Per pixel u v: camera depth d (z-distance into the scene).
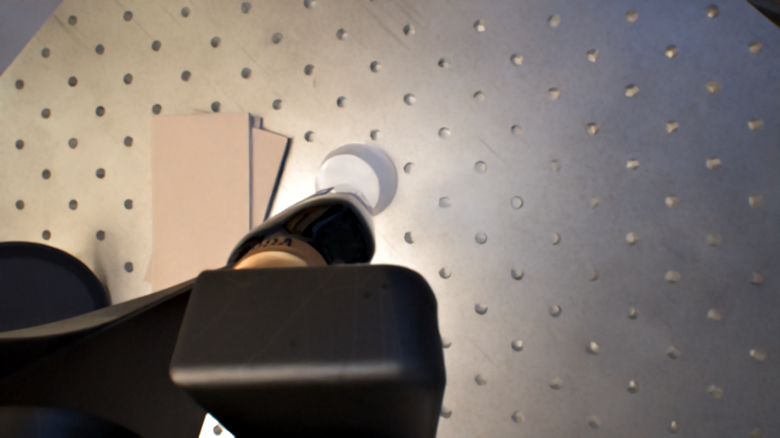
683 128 0.380
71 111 0.467
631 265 0.386
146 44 0.454
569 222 0.394
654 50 0.383
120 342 0.085
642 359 0.385
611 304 0.388
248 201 0.421
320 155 0.427
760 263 0.371
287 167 0.432
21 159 0.476
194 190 0.429
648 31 0.384
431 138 0.412
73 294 0.426
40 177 0.472
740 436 0.374
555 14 0.395
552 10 0.396
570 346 0.394
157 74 0.452
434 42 0.411
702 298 0.378
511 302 0.401
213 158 0.426
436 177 0.411
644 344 0.385
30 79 0.474
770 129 0.370
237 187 0.423
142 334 0.092
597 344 0.395
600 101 0.390
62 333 0.072
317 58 0.428
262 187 0.425
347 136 0.423
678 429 0.382
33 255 0.403
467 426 0.407
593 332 0.391
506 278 0.402
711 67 0.377
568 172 0.394
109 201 0.460
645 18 0.384
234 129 0.423
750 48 0.383
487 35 0.404
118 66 0.459
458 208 0.408
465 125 0.407
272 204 0.434
